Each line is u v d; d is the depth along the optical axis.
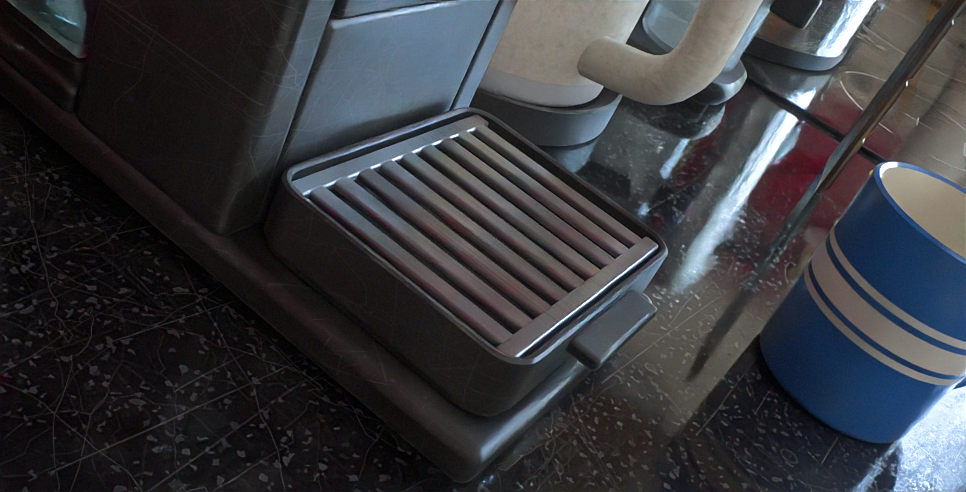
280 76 0.295
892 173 0.431
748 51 0.781
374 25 0.320
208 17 0.298
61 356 0.292
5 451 0.261
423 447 0.307
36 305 0.303
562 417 0.363
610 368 0.398
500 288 0.325
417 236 0.326
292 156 0.330
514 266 0.336
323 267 0.316
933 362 0.398
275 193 0.324
